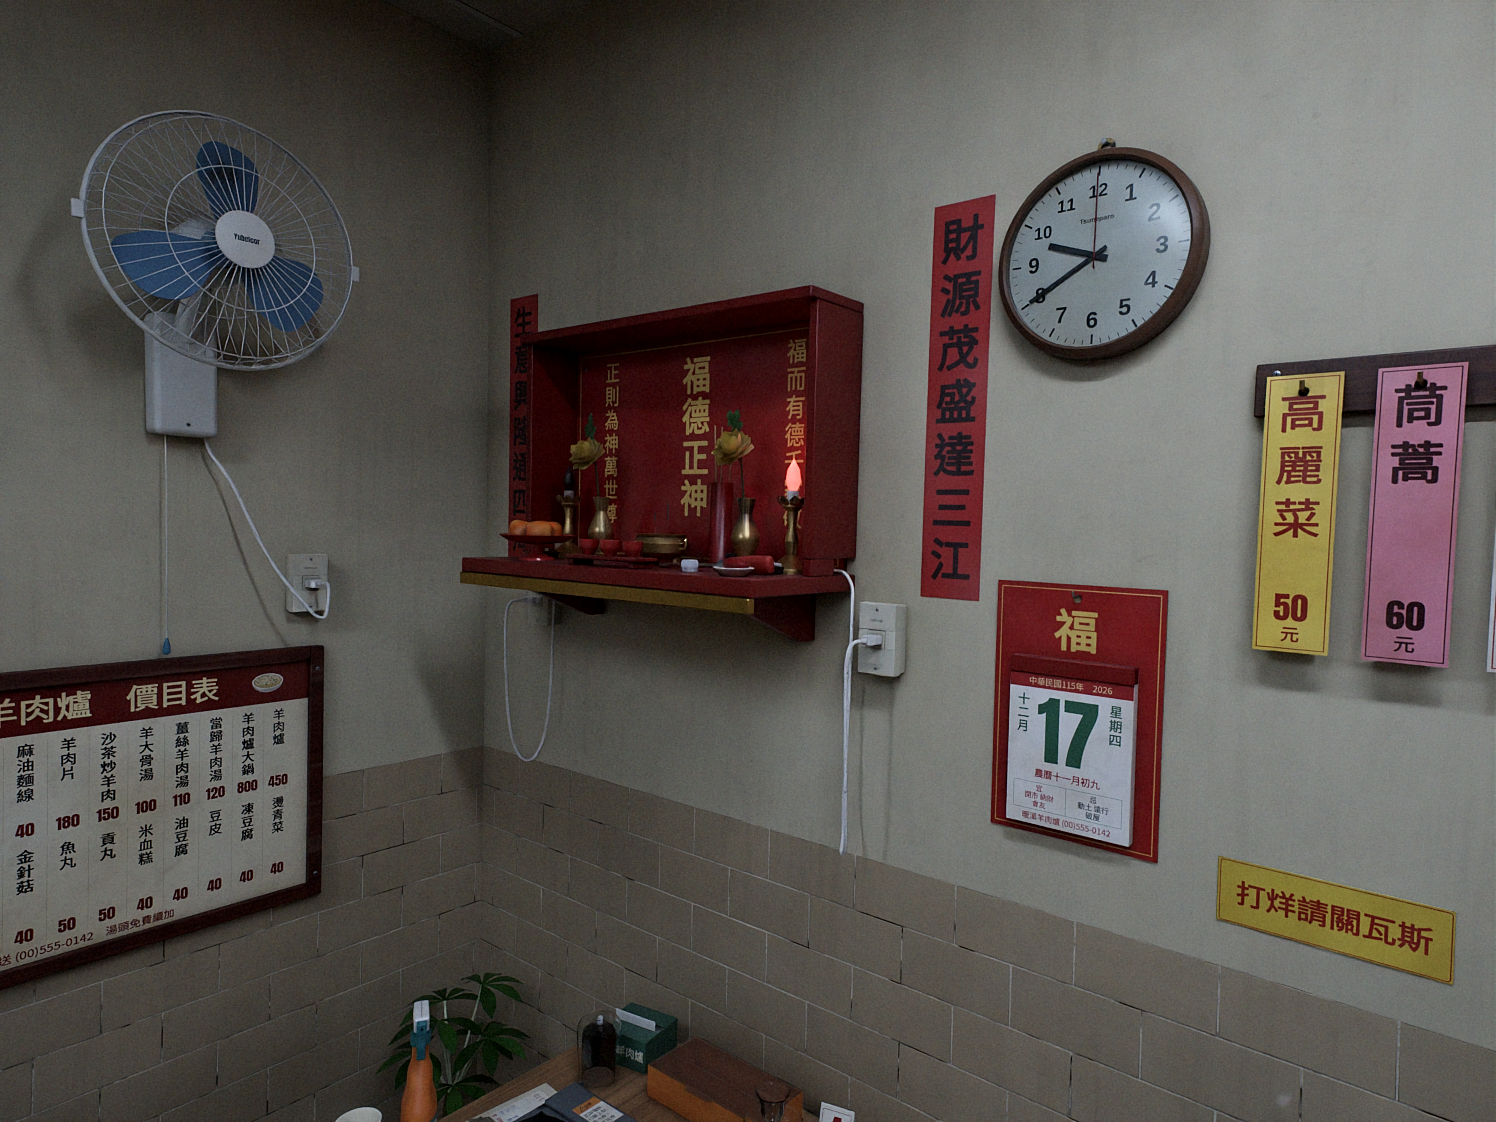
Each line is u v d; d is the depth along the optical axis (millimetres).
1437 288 1159
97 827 1798
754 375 1830
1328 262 1229
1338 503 1226
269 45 1977
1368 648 1178
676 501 1973
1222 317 1308
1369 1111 1224
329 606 2124
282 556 2040
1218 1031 1334
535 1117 1597
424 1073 1583
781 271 1796
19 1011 1737
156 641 1865
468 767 2425
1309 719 1252
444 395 2318
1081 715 1420
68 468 1743
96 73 1753
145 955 1884
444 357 2313
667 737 2020
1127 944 1409
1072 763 1431
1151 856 1381
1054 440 1461
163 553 1867
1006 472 1513
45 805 1735
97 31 1753
